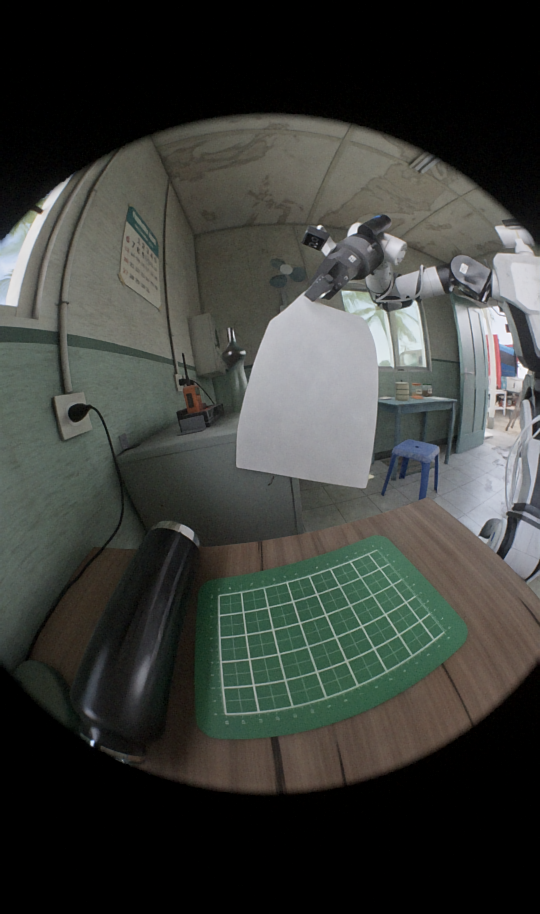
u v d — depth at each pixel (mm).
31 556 118
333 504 1487
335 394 275
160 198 344
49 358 183
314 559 208
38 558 130
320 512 1425
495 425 2363
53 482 201
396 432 1465
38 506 160
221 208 796
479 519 840
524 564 134
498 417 2806
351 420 278
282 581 186
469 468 1425
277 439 350
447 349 1654
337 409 282
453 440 2096
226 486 415
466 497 1088
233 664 102
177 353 869
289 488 428
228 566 217
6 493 102
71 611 117
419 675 54
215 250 1209
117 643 66
